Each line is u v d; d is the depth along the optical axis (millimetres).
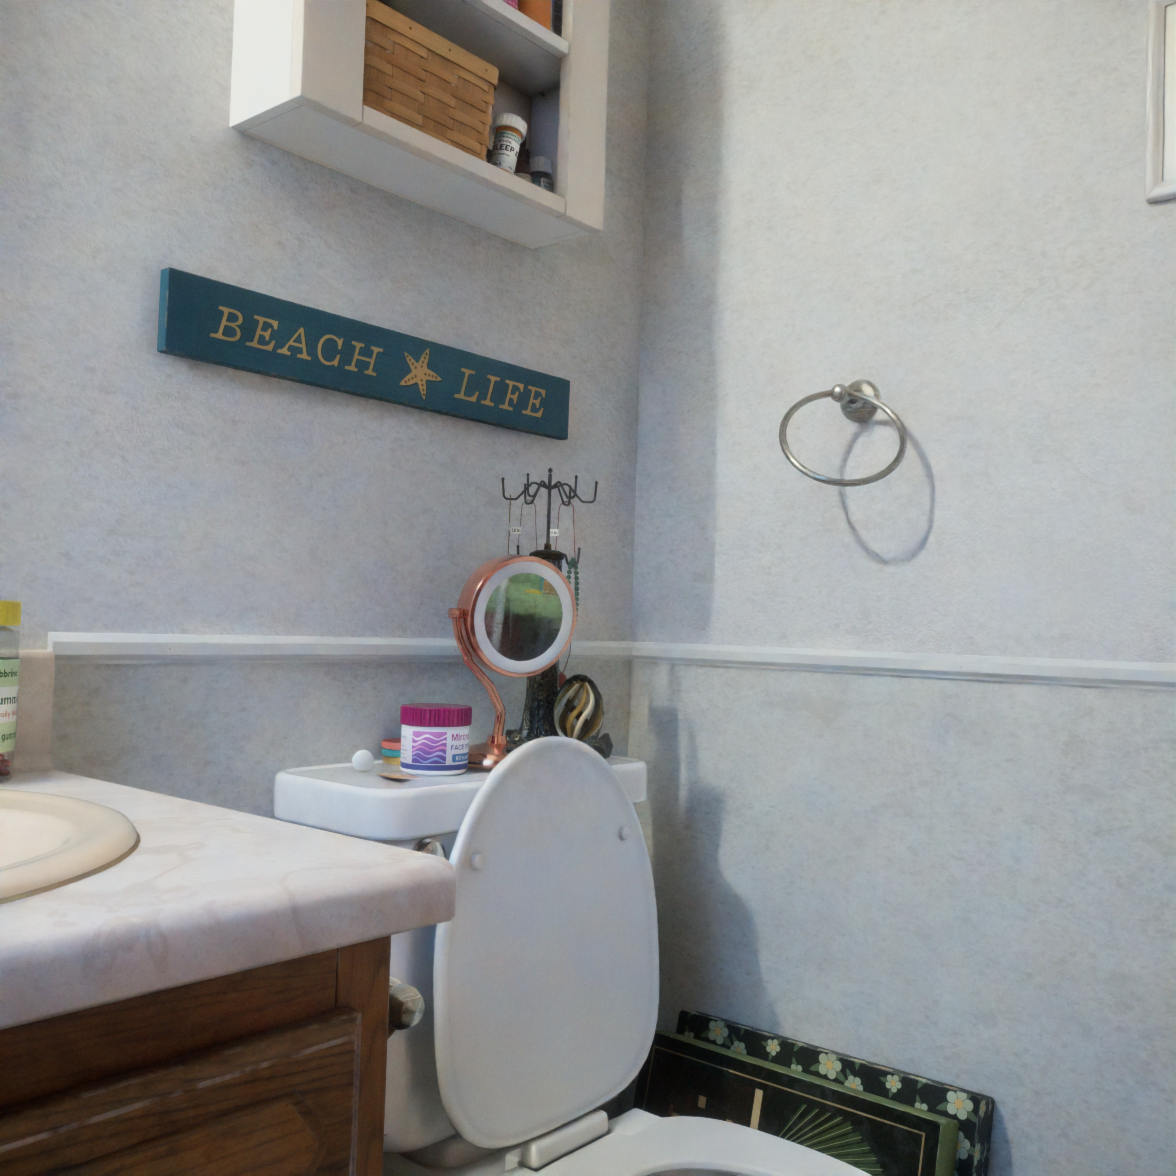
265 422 1265
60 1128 535
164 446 1173
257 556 1257
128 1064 582
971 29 1463
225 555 1227
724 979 1635
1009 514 1403
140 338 1152
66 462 1095
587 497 1690
